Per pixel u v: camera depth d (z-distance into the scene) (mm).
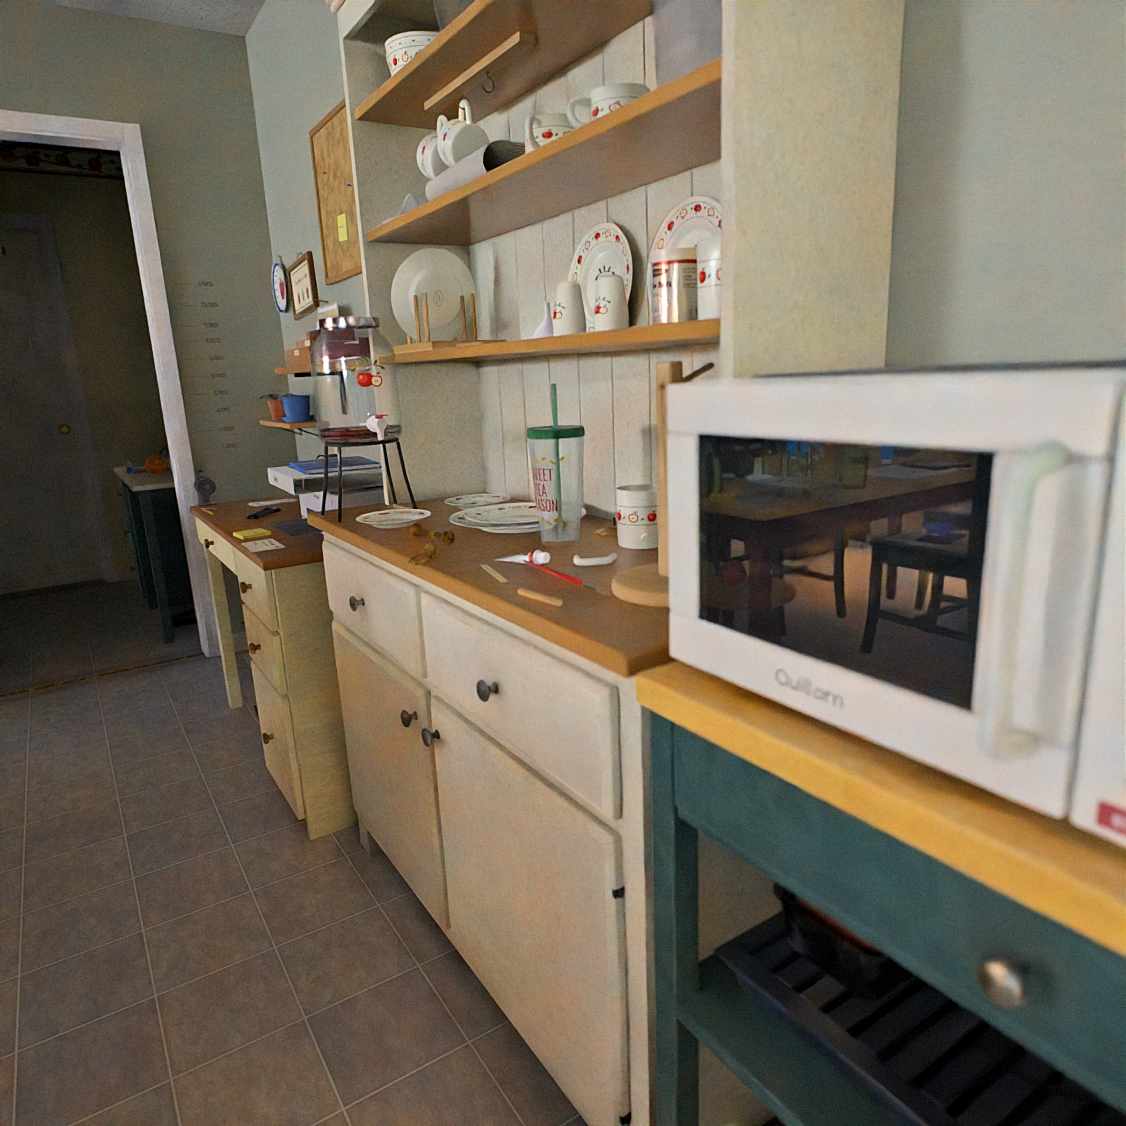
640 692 769
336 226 2549
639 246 1342
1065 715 461
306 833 2070
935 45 888
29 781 2417
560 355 1599
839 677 597
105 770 2464
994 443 469
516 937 1211
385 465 1834
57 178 4383
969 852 496
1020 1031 502
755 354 880
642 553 1261
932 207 922
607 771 912
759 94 816
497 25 1239
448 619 1225
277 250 3230
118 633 3846
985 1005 511
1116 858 460
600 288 1148
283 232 3117
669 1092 864
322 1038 1422
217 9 2872
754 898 1034
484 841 1255
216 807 2218
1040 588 461
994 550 437
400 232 1624
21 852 2044
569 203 1417
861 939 758
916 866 538
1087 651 451
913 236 947
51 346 4577
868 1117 694
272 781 2348
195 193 3111
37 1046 1434
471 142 1475
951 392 486
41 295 4508
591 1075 1072
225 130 3127
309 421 3054
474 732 1229
